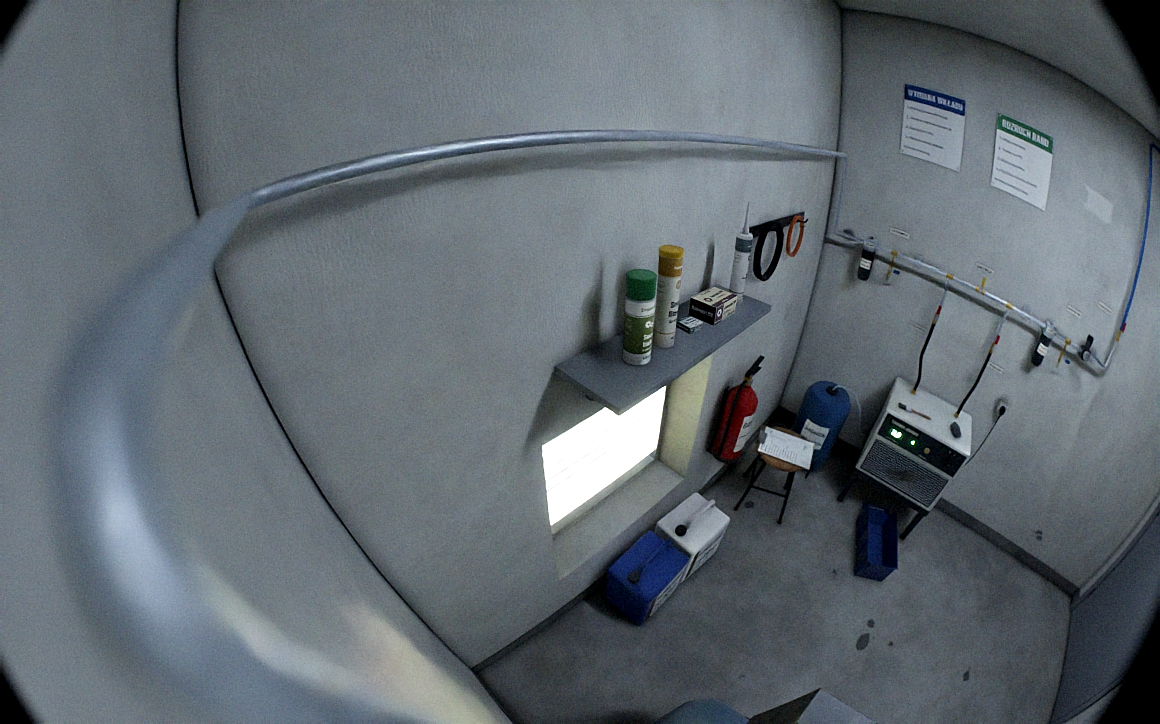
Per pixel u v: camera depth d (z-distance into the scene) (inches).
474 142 18.83
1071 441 33.93
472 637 47.25
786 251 60.47
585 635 60.76
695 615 62.19
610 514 66.58
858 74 53.67
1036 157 28.82
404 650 19.08
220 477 8.17
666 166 33.89
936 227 55.03
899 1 32.64
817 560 67.42
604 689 51.63
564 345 34.86
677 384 65.06
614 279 35.60
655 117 30.39
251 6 9.70
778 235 54.85
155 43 5.59
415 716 3.07
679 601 65.14
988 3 15.31
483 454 33.75
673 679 51.99
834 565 65.40
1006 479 51.13
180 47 8.26
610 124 27.80
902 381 70.13
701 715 31.21
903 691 36.67
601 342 38.09
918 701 33.20
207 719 2.17
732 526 78.43
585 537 62.80
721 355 59.33
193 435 7.39
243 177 14.16
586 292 33.93
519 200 25.88
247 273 16.31
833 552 68.12
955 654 37.20
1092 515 25.27
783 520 77.71
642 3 23.80
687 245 41.15
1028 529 44.38
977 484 58.68
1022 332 43.79
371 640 14.06
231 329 16.19
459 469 32.56
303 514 16.16
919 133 49.42
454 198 22.80
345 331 21.62
